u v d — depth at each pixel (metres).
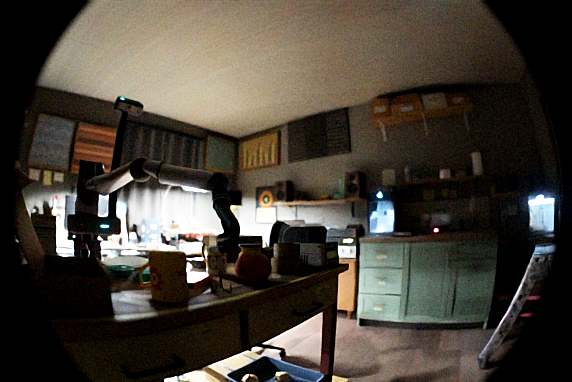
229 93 2.633
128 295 0.407
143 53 1.669
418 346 1.456
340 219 2.930
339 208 2.953
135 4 1.073
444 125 2.241
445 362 1.107
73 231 0.735
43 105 1.576
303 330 2.082
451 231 2.049
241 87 2.516
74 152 1.963
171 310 0.374
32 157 1.488
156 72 2.014
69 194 1.948
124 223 2.318
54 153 1.740
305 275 0.745
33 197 1.530
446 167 2.216
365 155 2.809
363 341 1.740
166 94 2.486
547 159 1.287
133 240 2.408
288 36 1.703
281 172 3.537
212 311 0.426
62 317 0.212
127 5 1.051
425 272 1.786
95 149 2.200
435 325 1.682
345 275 2.335
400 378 1.089
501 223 1.768
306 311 0.701
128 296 0.401
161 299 0.411
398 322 1.905
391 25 1.446
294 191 3.372
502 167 1.799
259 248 0.896
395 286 1.931
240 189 4.014
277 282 0.654
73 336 0.201
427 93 2.364
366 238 2.133
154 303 0.395
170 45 1.653
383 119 2.498
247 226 3.842
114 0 0.949
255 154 3.793
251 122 3.520
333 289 0.849
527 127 1.573
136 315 0.317
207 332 0.420
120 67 1.774
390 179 2.601
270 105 2.988
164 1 1.139
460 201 2.090
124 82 2.051
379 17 1.384
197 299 0.461
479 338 1.235
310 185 3.229
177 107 2.855
